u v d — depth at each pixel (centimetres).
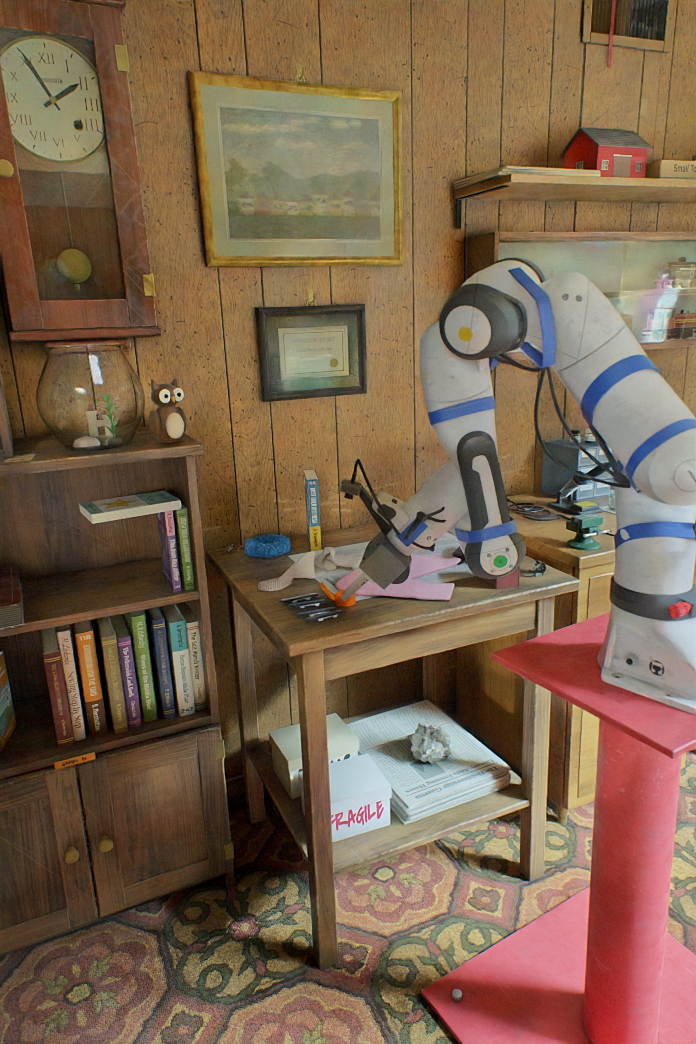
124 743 152.6
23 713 163.7
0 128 132.3
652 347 208.3
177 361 167.0
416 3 170.4
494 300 97.4
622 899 121.3
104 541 167.9
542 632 153.9
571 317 97.3
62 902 153.4
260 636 192.9
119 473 165.6
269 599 145.5
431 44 174.1
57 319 143.2
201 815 162.3
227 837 166.2
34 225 147.9
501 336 98.6
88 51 135.7
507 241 190.3
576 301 97.0
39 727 157.8
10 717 155.9
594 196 192.6
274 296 172.7
